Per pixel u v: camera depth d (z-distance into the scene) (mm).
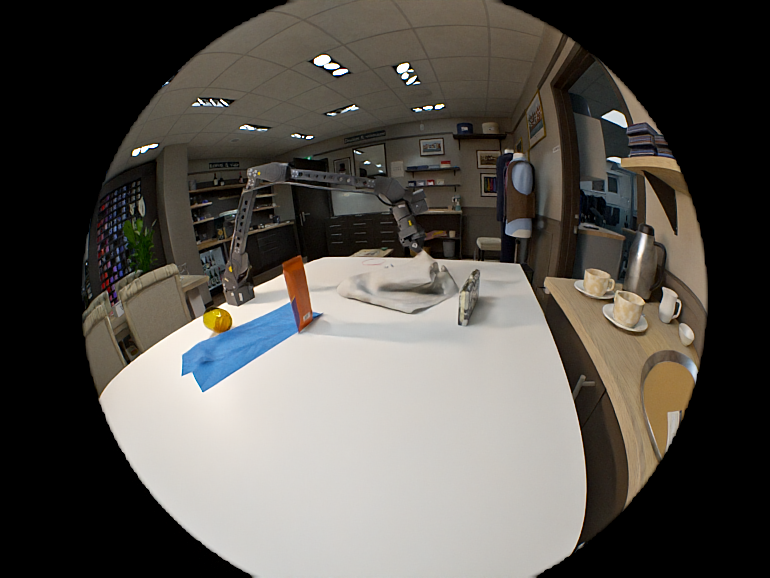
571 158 1243
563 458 217
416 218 4225
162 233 2242
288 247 4998
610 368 289
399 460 267
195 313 1502
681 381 153
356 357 490
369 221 4035
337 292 854
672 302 310
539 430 273
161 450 201
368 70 1668
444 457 265
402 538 164
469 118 3173
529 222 1802
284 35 762
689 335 221
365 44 1173
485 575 91
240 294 802
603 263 1563
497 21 625
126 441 142
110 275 1446
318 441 297
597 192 4245
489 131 2961
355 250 4358
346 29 899
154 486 103
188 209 2386
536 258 2343
